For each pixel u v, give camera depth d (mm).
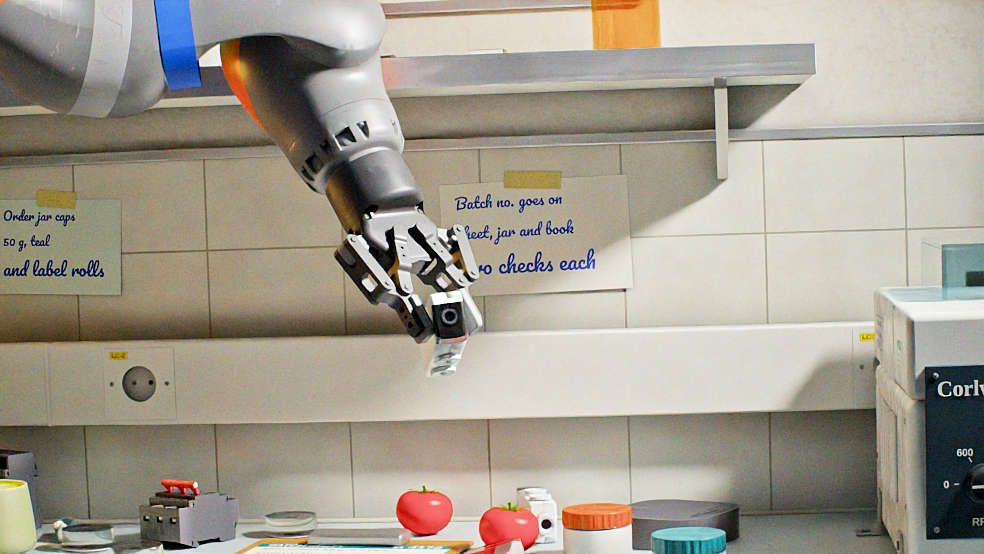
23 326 2303
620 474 2241
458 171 2244
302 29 1798
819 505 2220
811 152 2204
